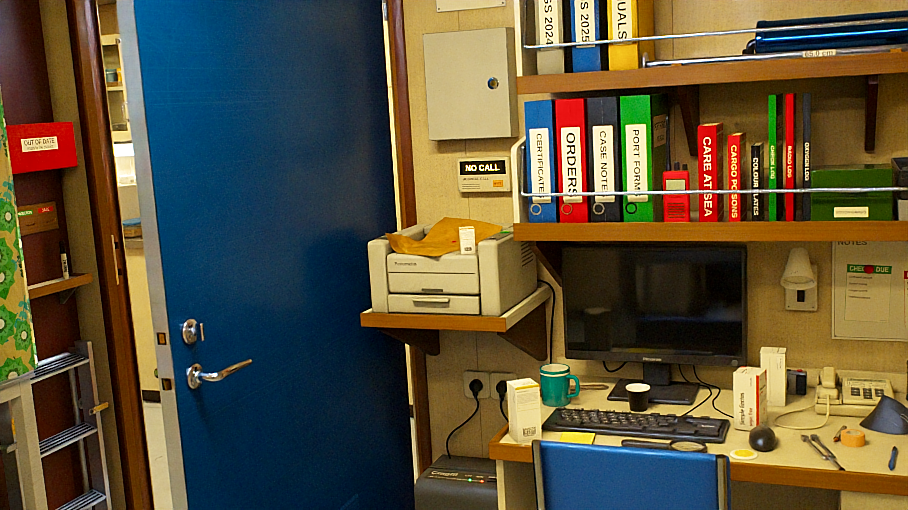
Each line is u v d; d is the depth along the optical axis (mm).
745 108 2502
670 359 2524
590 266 2558
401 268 2493
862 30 2241
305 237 2416
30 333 2723
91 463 3404
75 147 3243
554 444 2050
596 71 2343
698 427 2239
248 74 2177
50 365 3207
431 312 2477
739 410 2252
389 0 2789
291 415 2359
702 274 2455
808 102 2145
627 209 2320
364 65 2711
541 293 2687
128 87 1856
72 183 3344
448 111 2722
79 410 3422
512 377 2857
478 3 2706
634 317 2538
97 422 3362
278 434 2304
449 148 2817
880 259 2442
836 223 2130
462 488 2742
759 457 2094
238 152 2142
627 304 2539
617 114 2297
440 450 3002
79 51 3218
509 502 2330
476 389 2881
